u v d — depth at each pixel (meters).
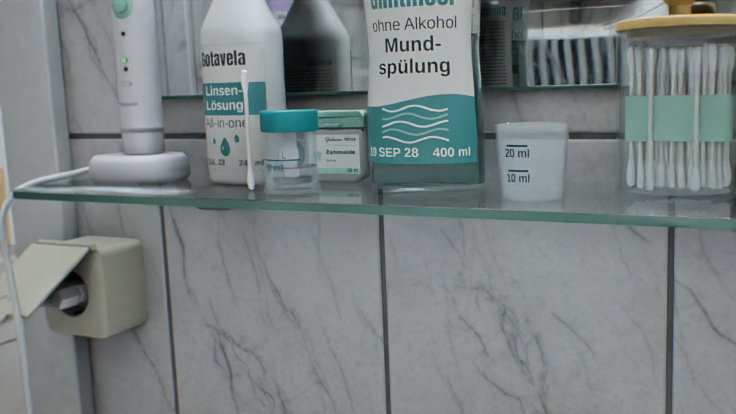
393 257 0.574
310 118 0.473
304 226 0.600
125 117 0.554
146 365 0.684
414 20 0.457
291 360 0.622
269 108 0.523
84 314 0.637
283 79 0.535
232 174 0.529
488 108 0.530
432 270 0.563
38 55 0.660
